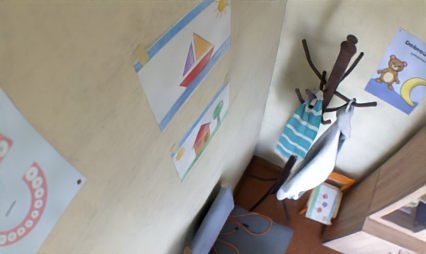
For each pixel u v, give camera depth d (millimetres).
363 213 1328
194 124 677
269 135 1935
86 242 409
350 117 892
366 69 1035
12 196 216
